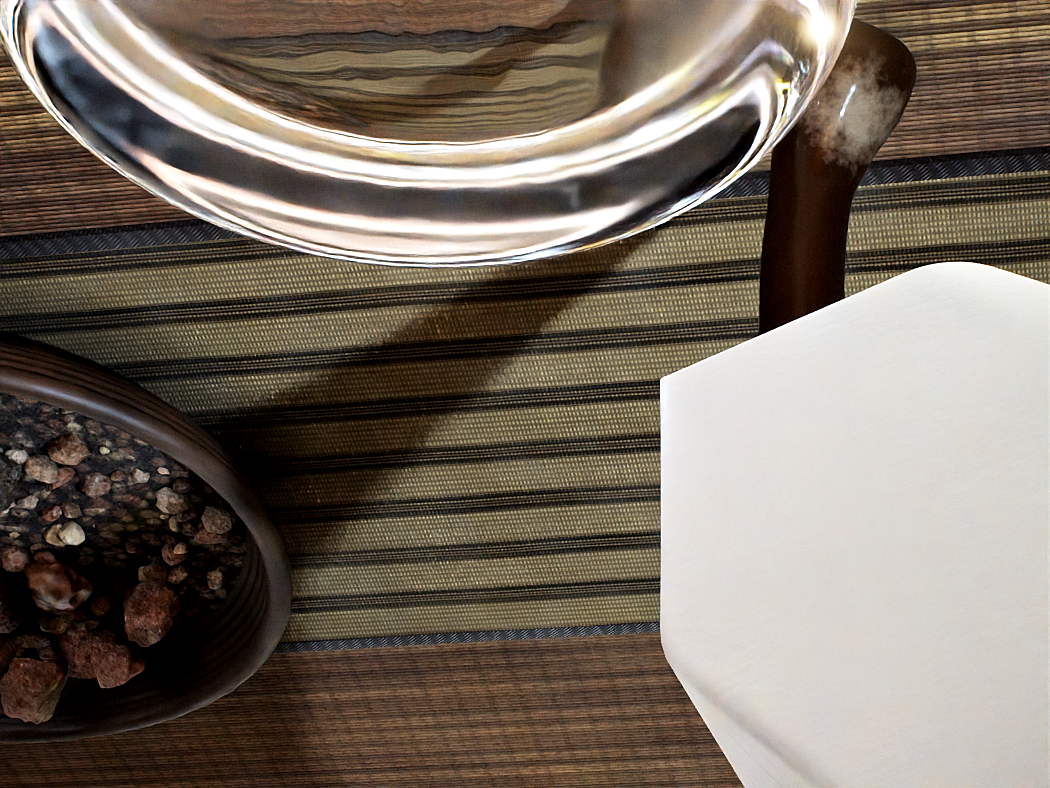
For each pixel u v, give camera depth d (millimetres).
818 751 87
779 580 98
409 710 2343
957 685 86
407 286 1910
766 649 94
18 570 2111
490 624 2228
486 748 2384
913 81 1690
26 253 1902
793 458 106
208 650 2184
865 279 1881
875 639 91
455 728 2361
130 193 1856
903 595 93
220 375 1996
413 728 2365
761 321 1639
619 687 2299
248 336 1960
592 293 1906
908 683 88
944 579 93
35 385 1887
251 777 2442
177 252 1894
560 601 2198
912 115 1763
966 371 106
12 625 2134
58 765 2442
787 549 100
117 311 1946
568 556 2150
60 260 1906
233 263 1900
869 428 105
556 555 2149
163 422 1927
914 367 108
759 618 96
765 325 1632
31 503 2057
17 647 2183
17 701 2162
